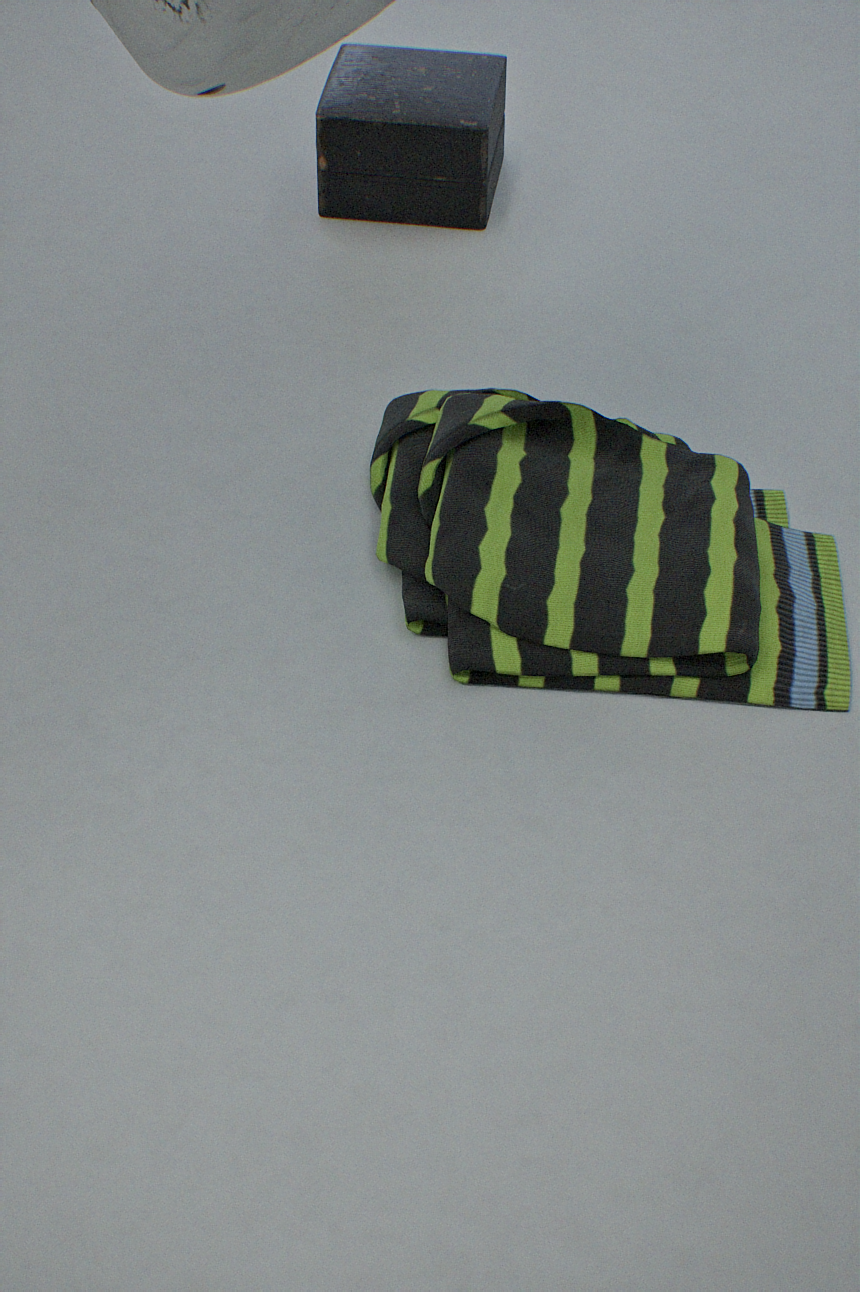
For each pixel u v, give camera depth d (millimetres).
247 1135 521
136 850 586
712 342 756
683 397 734
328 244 798
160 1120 524
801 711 627
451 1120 525
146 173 832
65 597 658
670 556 644
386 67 808
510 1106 528
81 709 624
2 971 556
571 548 649
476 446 669
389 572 668
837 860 586
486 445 670
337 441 714
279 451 710
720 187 829
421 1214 506
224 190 824
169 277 782
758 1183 513
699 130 859
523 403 677
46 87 878
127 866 582
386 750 614
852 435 720
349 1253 499
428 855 586
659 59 900
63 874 580
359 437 716
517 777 607
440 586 643
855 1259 499
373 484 687
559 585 639
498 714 624
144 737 616
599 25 920
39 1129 522
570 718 624
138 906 572
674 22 923
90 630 648
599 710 626
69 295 773
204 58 502
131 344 752
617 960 561
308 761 610
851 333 761
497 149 817
